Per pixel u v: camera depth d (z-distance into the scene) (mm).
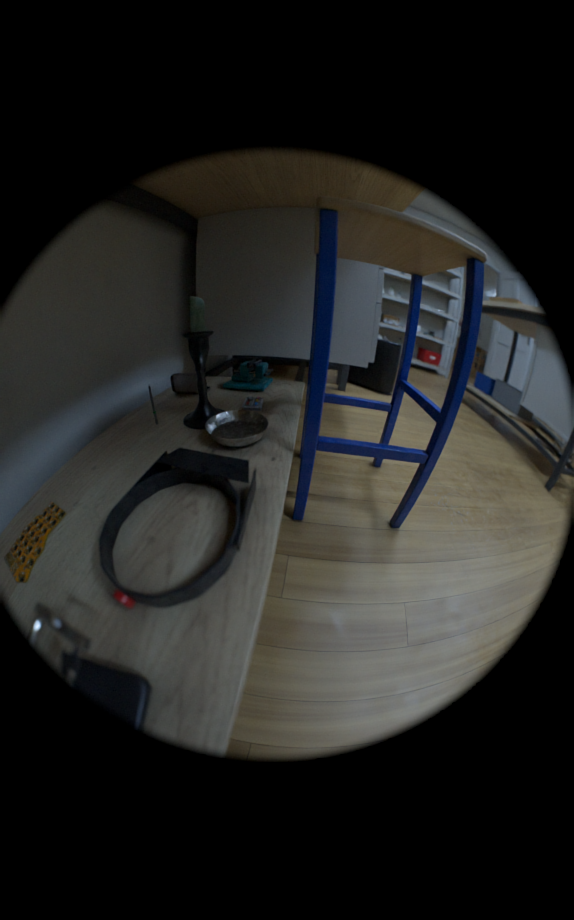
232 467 264
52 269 156
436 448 294
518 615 155
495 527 367
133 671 90
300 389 621
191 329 331
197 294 583
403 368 425
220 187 248
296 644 236
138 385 540
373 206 121
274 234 438
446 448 696
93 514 220
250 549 208
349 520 435
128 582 160
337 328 588
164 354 627
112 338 397
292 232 427
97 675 67
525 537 308
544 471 565
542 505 384
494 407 910
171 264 497
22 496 217
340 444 326
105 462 311
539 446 525
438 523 410
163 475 262
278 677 193
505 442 801
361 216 141
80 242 175
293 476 550
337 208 136
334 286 202
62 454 320
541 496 423
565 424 343
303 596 303
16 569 115
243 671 110
